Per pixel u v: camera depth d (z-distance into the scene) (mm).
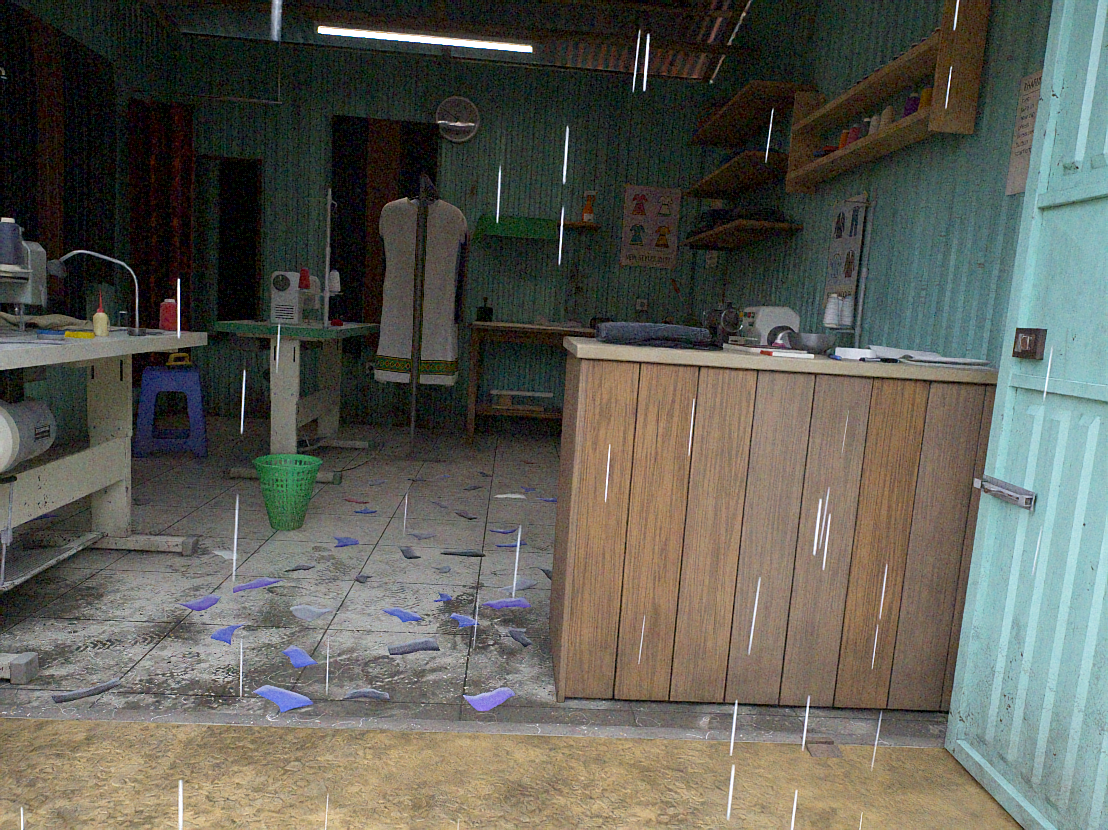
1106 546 1369
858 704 1951
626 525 1853
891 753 1782
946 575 1915
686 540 1866
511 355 5829
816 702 1943
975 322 2256
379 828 1412
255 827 1392
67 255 2268
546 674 2051
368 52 5582
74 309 4205
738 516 1864
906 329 2637
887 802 1595
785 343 2945
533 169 5645
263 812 1434
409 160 5444
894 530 1890
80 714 1708
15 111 3594
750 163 3719
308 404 4122
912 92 2684
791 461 1852
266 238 5599
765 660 1921
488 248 5707
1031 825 1494
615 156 5655
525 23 5225
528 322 5794
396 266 4575
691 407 1819
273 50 5431
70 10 4238
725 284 4972
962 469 1878
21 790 1449
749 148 3809
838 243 3223
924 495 1882
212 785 1501
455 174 5613
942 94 2279
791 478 1858
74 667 1918
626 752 1712
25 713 1697
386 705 1840
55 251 3993
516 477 4392
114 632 2123
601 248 5754
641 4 4926
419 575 2723
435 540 3134
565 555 1896
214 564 2693
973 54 2268
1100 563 1376
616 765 1660
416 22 4354
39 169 3842
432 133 5442
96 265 4401
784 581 1895
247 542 2950
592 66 5718
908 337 2634
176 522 3137
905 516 1887
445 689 1935
